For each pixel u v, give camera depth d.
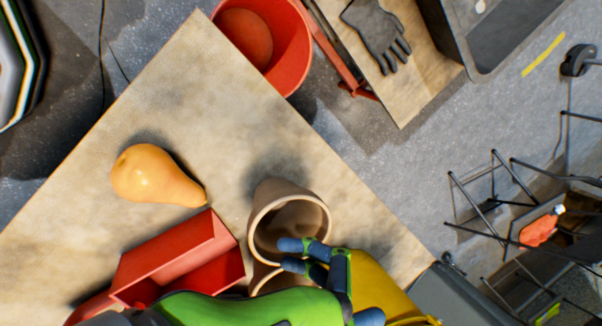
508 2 0.786
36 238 0.331
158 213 0.372
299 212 0.409
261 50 1.071
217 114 0.340
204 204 0.390
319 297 0.145
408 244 0.612
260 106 0.355
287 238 0.247
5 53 0.641
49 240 0.338
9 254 0.329
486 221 1.679
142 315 0.102
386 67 0.748
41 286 0.361
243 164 0.383
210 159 0.363
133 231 0.371
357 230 0.531
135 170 0.277
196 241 0.340
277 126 0.375
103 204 0.341
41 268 0.350
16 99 0.742
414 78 0.829
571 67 1.670
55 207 0.323
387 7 0.702
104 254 0.371
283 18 0.846
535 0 0.741
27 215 0.317
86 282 0.380
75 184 0.320
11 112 0.714
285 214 0.422
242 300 0.134
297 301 0.137
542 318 2.427
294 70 0.871
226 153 0.367
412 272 0.672
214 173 0.374
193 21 0.289
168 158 0.306
